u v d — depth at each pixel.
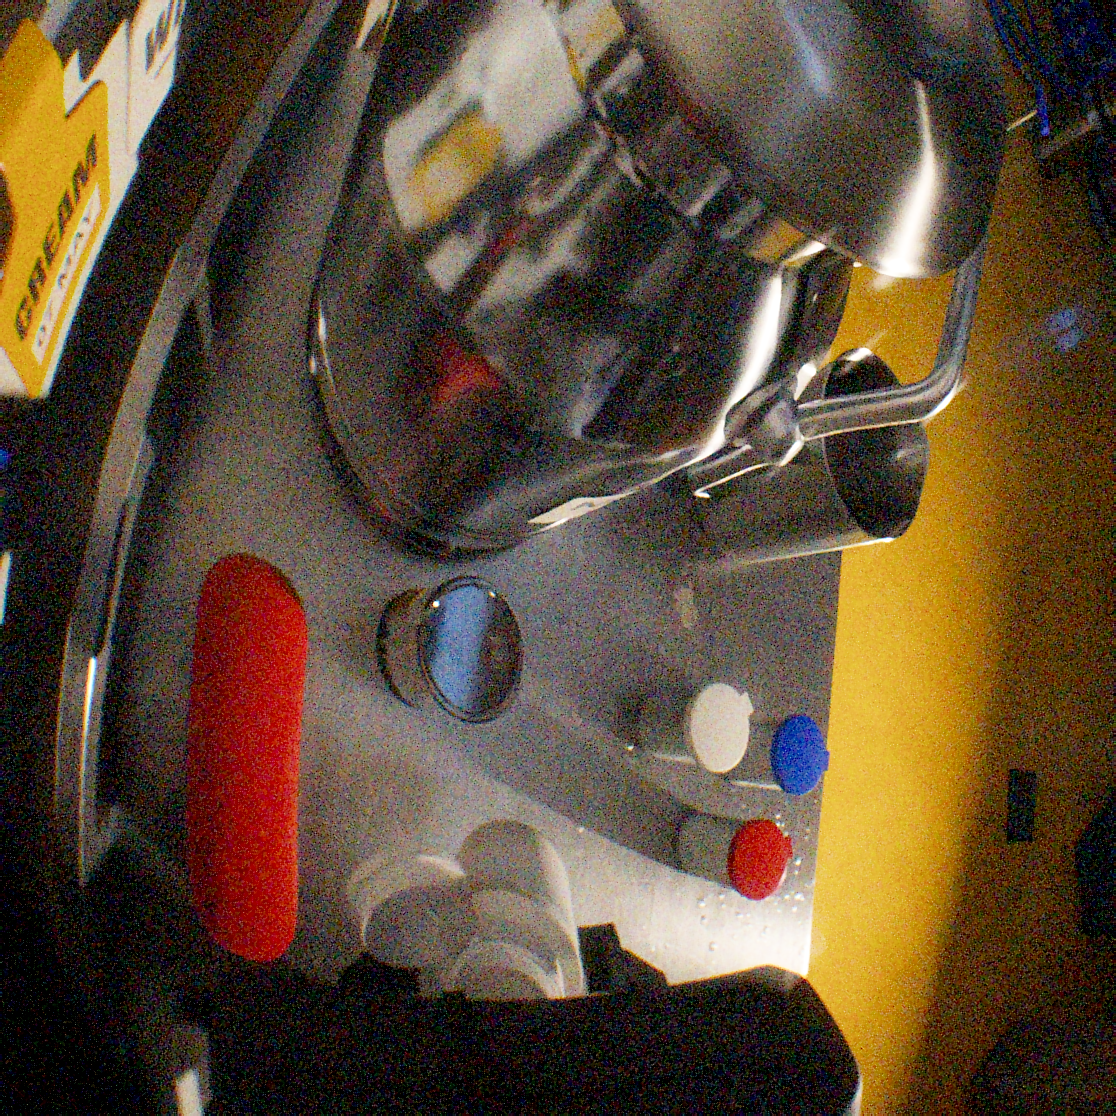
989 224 3.370
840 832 1.686
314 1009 0.109
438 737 0.367
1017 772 2.352
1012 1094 1.566
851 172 0.160
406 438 0.274
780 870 0.430
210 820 0.196
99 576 0.175
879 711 1.923
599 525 0.502
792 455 0.262
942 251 0.192
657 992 0.165
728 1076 0.136
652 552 0.528
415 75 0.194
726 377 0.232
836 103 0.153
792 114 0.150
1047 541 2.963
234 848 0.201
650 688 0.491
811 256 0.215
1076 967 2.332
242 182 0.280
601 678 0.465
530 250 0.191
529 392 0.214
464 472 0.273
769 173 0.152
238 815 0.210
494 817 0.375
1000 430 2.884
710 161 0.178
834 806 1.700
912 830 1.877
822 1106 0.118
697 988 0.169
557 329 0.202
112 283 0.239
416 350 0.225
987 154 0.204
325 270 0.302
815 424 0.256
